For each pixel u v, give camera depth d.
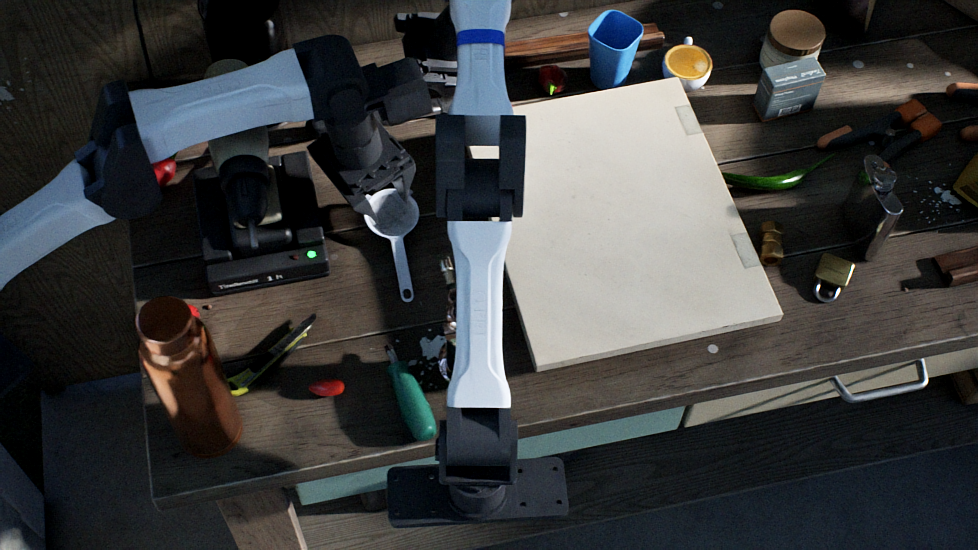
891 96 1.653
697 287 1.413
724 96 1.654
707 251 1.441
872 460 2.091
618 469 2.082
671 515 2.245
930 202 1.557
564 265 1.430
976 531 2.228
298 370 1.425
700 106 1.644
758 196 1.563
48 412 2.359
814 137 1.615
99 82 1.666
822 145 1.587
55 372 2.294
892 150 1.574
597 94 1.573
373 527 2.026
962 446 2.320
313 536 2.017
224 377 1.274
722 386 1.416
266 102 1.247
